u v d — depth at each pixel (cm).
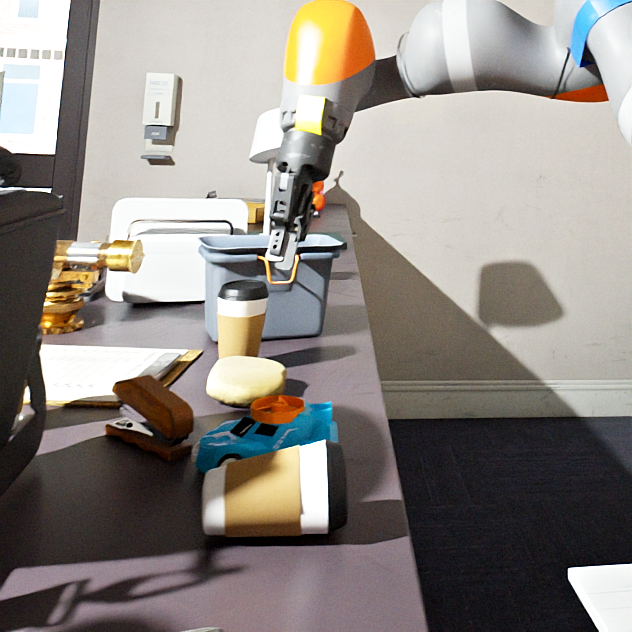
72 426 80.3
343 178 343.6
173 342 112.8
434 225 347.0
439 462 290.3
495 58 104.8
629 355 353.0
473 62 104.5
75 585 52.8
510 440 314.2
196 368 101.1
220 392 87.0
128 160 331.2
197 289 137.1
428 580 213.1
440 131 352.4
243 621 49.6
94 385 91.6
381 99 117.2
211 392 87.7
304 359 107.0
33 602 50.7
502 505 258.3
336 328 124.6
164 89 326.8
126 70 335.4
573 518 251.3
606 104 365.5
